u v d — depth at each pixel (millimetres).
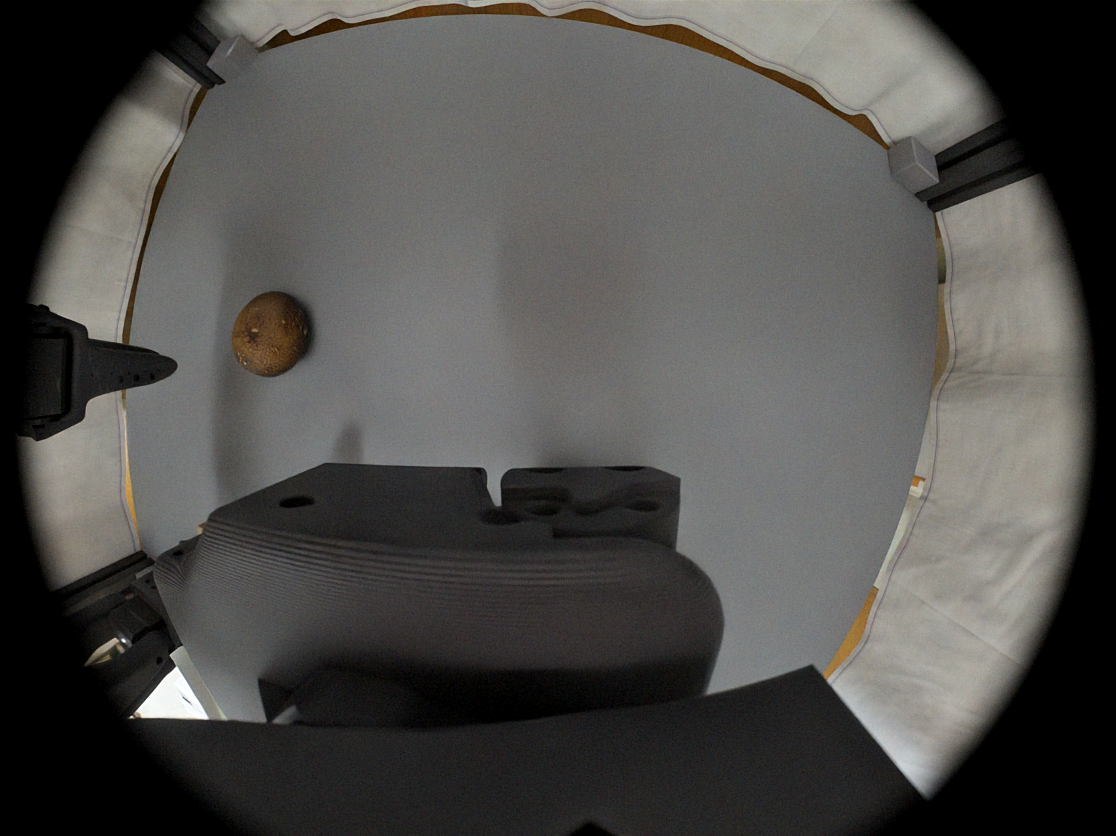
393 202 195
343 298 201
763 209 196
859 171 190
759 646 230
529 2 172
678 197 196
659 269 201
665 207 197
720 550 219
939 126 128
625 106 188
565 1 162
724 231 198
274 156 187
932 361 206
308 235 196
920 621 166
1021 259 108
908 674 157
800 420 210
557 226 198
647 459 212
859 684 200
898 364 207
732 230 198
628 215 197
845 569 224
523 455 211
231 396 206
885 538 222
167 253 191
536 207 197
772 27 135
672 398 208
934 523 190
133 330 198
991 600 106
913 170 164
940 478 198
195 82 157
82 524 147
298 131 185
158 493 215
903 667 166
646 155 193
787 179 193
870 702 175
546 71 184
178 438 209
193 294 197
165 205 185
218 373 204
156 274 193
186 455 211
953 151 129
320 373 205
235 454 211
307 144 187
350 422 209
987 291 147
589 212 197
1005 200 108
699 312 203
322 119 184
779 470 214
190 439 210
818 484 215
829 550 221
